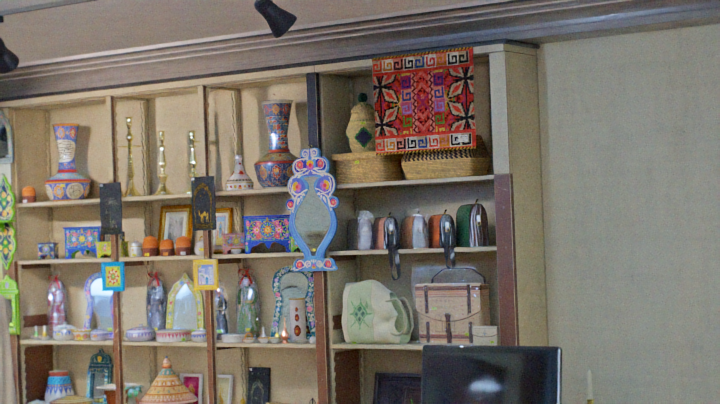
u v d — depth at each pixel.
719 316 6.528
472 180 6.898
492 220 7.149
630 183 6.761
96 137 8.611
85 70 8.291
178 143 8.261
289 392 7.836
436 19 6.955
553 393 5.101
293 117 7.814
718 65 6.526
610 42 6.813
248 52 7.679
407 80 7.031
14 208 8.582
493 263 7.147
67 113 8.742
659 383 6.686
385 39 7.225
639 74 6.734
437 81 6.939
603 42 6.833
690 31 6.598
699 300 6.579
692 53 6.593
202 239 8.166
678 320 6.634
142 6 6.486
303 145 7.778
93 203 8.415
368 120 7.321
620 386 6.792
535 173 6.959
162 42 7.682
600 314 6.847
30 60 8.224
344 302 7.323
